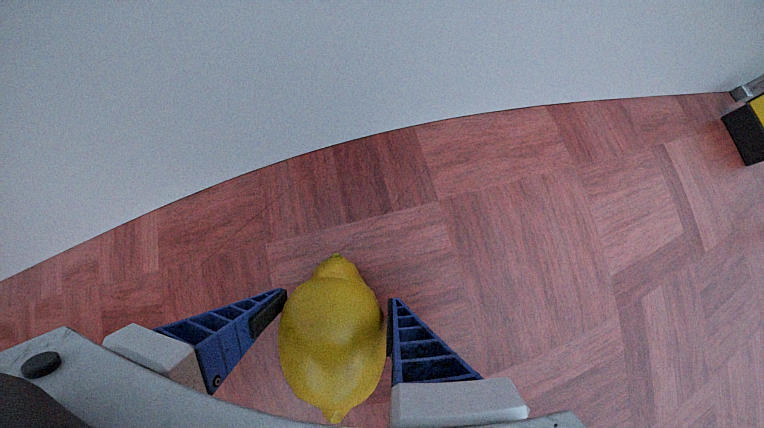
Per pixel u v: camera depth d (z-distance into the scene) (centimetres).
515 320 11.2
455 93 11.7
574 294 11.1
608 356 9.9
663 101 13.6
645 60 9.2
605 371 9.7
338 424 10.5
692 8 5.1
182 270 13.3
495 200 12.8
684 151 12.3
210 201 14.2
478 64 9.7
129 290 13.2
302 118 11.1
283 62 7.5
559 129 13.6
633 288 10.7
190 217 14.1
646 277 10.7
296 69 8.0
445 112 13.4
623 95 13.4
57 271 14.4
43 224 9.6
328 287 8.8
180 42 5.1
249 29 5.7
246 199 14.0
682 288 10.0
